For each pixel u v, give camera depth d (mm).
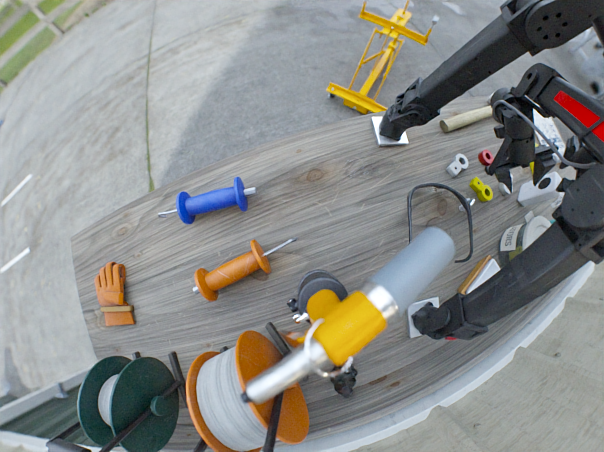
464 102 495
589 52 2039
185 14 1701
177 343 397
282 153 461
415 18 1679
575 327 226
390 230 436
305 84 1472
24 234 1284
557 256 139
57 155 1420
